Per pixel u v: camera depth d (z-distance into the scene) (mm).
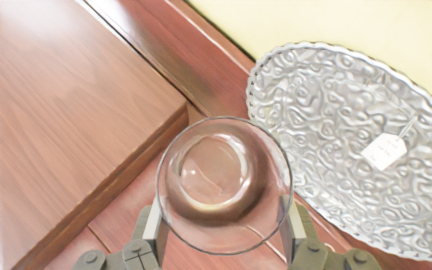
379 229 410
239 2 402
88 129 388
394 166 358
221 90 505
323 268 141
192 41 492
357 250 146
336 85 352
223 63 466
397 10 258
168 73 503
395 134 339
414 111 314
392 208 388
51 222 354
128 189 454
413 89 291
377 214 407
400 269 434
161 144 445
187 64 516
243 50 476
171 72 511
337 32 319
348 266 140
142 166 446
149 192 453
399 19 262
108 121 392
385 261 436
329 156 408
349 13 293
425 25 249
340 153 395
